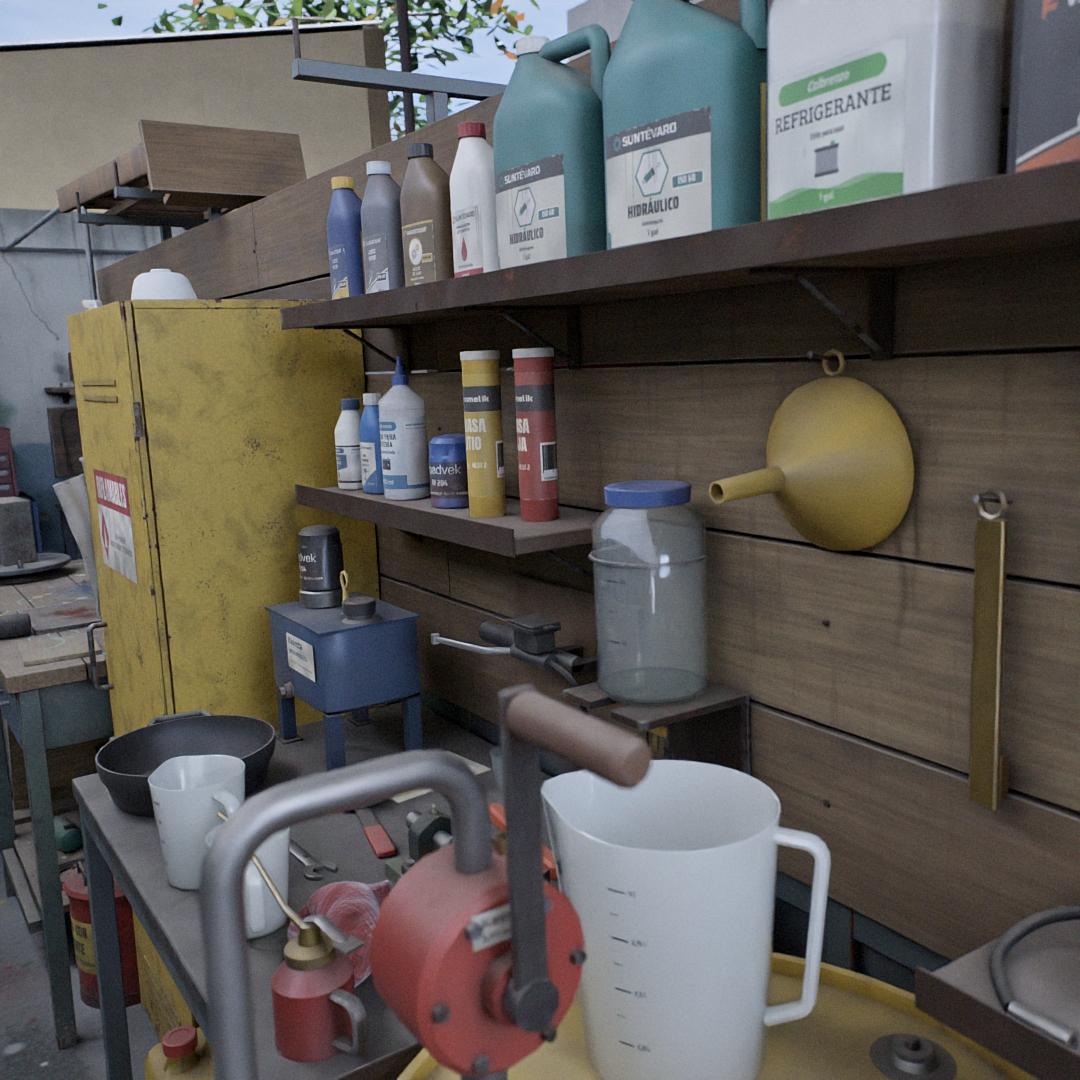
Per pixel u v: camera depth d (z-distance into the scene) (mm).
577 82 1219
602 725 544
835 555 1142
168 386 1892
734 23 1039
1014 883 1011
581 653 1547
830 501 1056
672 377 1328
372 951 690
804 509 1074
